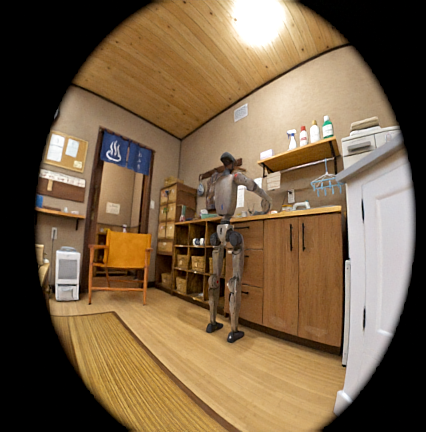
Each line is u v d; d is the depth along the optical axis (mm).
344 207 1478
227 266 1721
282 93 2022
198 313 1862
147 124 2967
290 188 1854
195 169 3085
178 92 2404
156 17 1433
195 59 1925
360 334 564
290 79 1959
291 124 1910
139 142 2847
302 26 1466
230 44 1746
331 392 731
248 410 676
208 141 2912
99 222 3595
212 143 2833
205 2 1335
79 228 2125
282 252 1352
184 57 1898
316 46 1641
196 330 1454
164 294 2535
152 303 2075
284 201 1887
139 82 2206
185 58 1910
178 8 1374
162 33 1610
